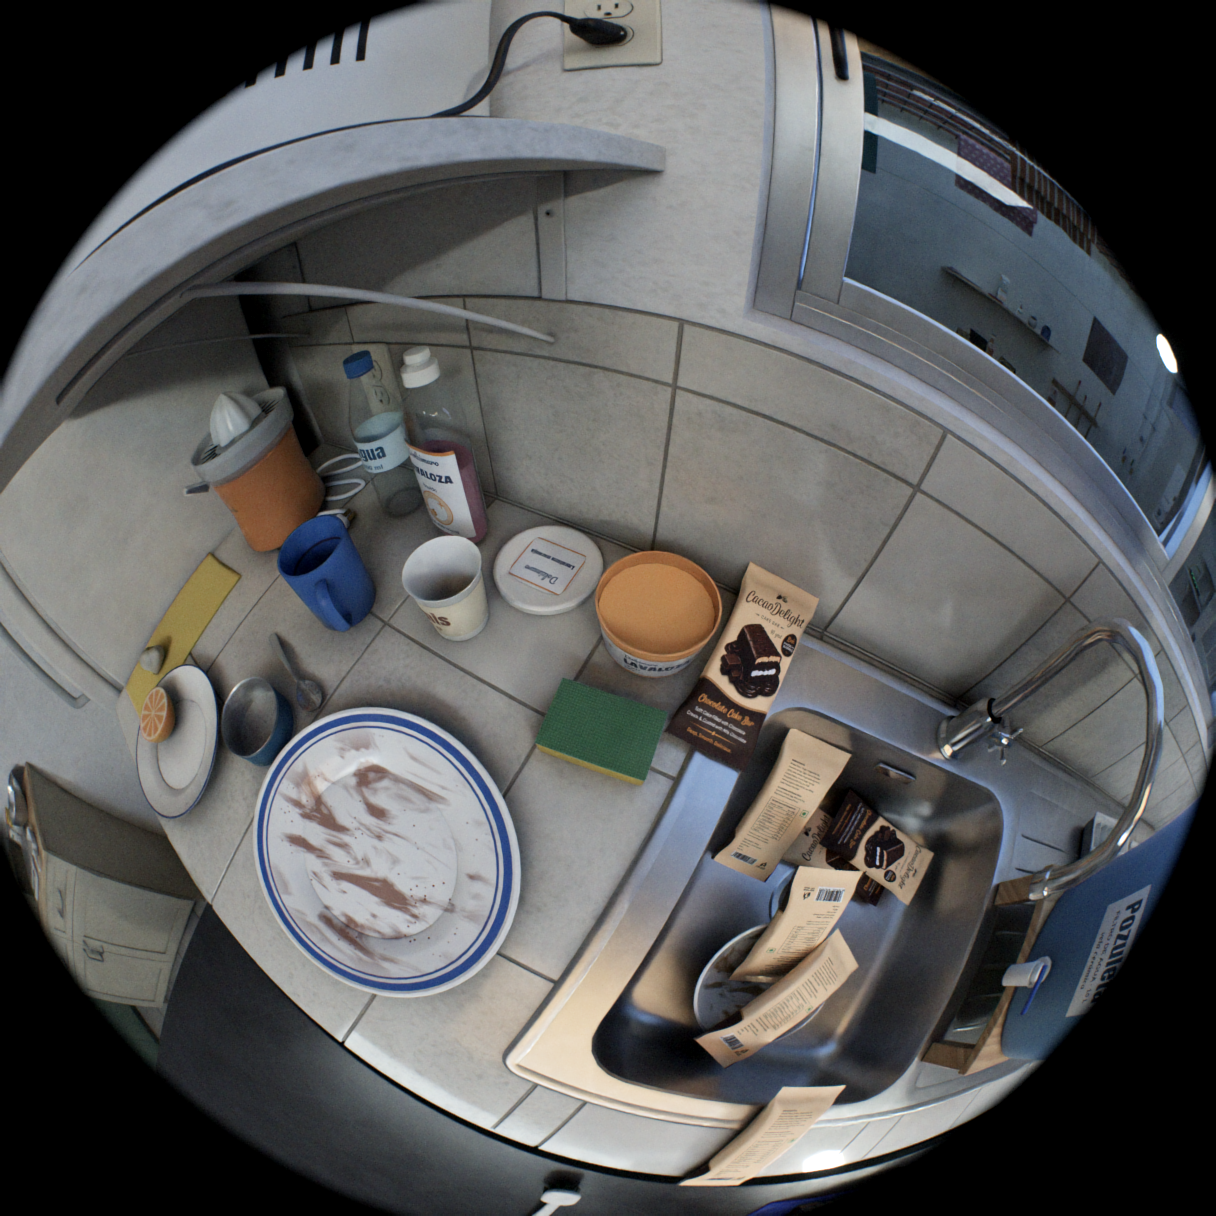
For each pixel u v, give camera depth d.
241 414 0.351
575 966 0.254
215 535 0.505
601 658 0.407
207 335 0.321
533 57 0.083
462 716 0.375
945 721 0.345
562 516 0.494
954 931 0.247
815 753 0.395
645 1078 0.198
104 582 0.305
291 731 0.350
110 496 0.278
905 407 0.215
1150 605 0.115
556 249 0.245
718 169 0.151
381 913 0.267
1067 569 0.187
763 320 0.244
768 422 0.287
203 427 0.401
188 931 0.705
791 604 0.379
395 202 0.236
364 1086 0.187
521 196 0.214
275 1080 0.139
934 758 0.333
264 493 0.415
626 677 0.396
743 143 0.125
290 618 0.429
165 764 0.308
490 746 0.360
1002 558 0.234
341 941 0.239
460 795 0.319
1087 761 0.255
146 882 0.560
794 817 0.389
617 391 0.332
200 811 0.292
